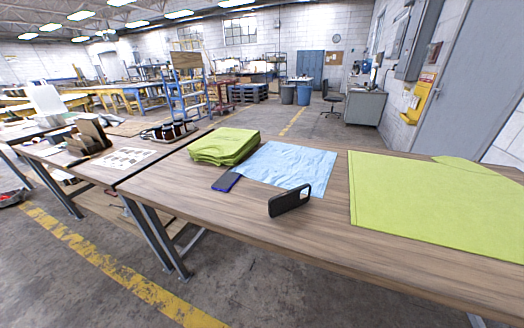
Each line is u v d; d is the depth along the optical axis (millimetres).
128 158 900
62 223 1512
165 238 882
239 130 1043
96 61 13461
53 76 11856
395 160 797
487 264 368
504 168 718
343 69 7326
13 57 9988
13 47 9907
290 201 527
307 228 488
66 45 12153
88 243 1328
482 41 1075
